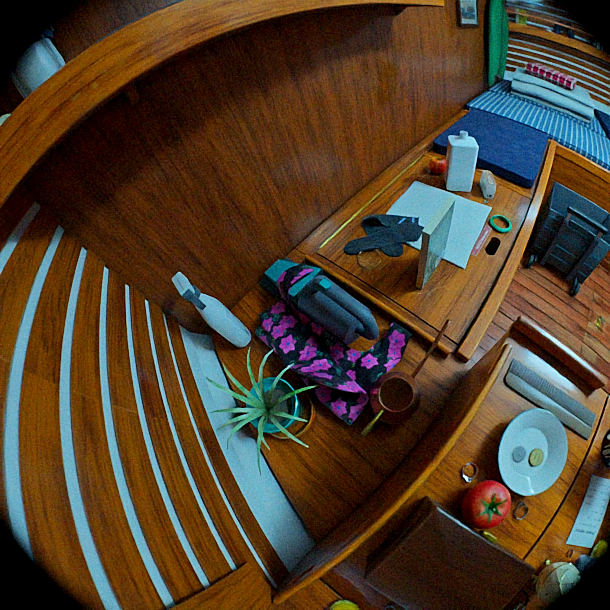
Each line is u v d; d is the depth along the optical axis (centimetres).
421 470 24.0
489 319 50.0
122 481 18.8
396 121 78.8
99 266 37.7
